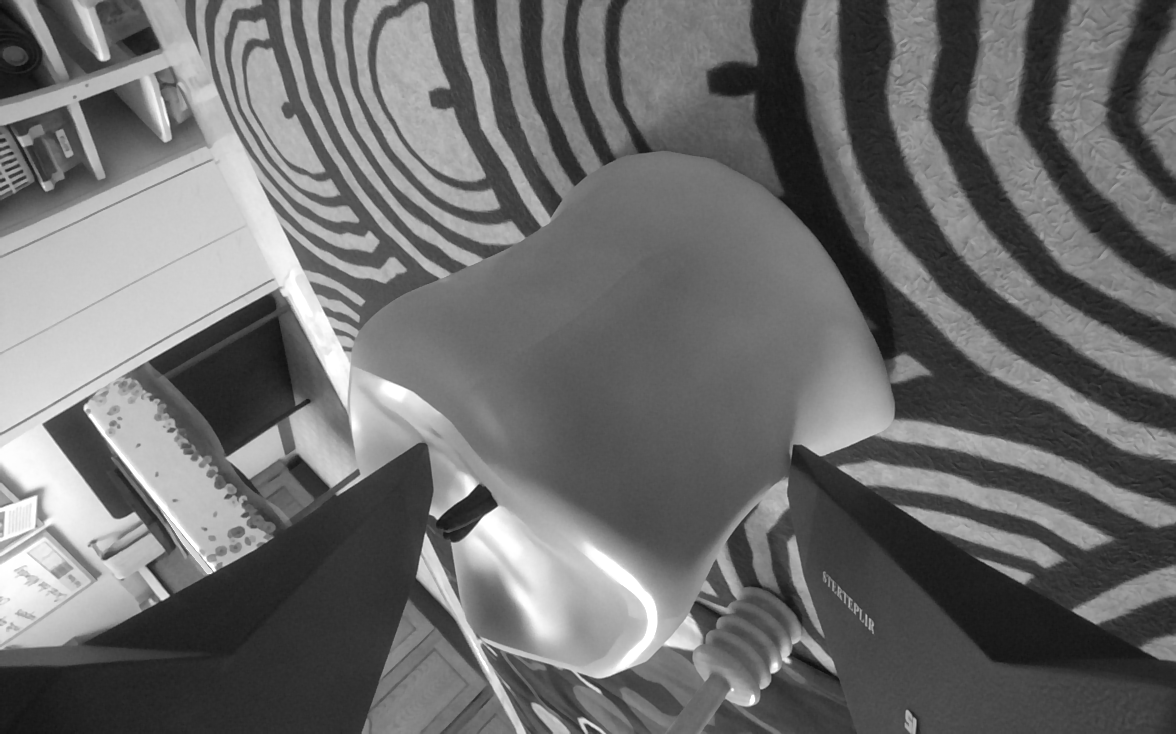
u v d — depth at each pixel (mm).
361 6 180
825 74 113
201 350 2601
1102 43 87
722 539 112
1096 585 130
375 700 3227
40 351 1739
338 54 199
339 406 2921
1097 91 90
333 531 95
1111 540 123
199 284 2030
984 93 99
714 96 128
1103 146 93
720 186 126
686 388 105
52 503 2633
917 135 109
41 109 1362
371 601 102
